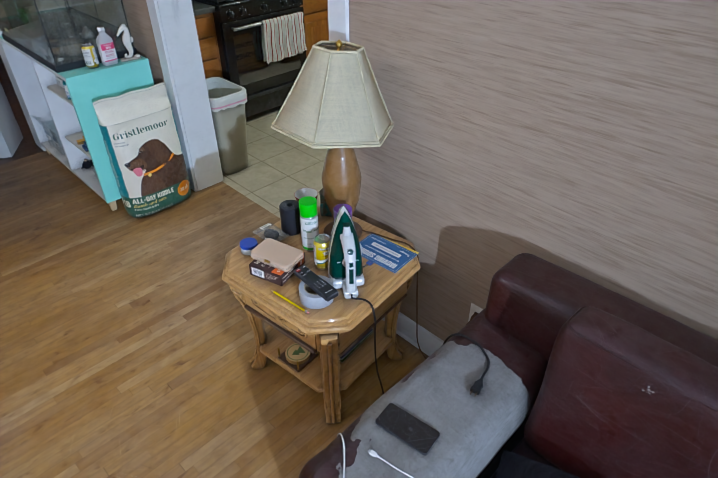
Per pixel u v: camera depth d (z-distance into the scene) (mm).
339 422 2022
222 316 2503
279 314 1729
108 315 2514
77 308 2554
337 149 1808
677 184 1279
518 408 1388
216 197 3376
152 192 3123
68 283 2705
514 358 1486
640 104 1262
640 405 1142
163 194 3178
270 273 1795
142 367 2256
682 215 1301
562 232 1572
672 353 1138
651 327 1318
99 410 2082
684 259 1344
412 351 2318
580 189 1470
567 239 1570
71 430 2010
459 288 2008
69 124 3361
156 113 2990
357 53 1594
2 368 2257
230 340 2378
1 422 2041
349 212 1808
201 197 3378
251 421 2037
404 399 1376
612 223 1444
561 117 1420
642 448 1164
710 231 1270
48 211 3257
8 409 2089
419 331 2289
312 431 1999
